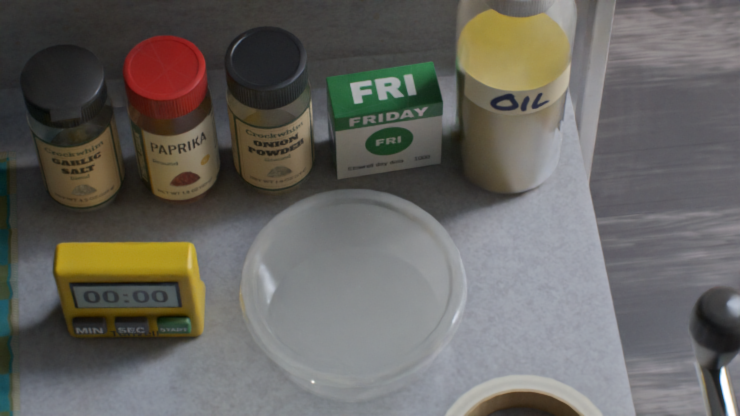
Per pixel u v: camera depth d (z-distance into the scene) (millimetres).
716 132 2309
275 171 1141
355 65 1213
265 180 1149
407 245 1150
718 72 2357
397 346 1114
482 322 1122
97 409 1094
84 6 1144
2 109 1204
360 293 1133
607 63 2366
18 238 1156
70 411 1094
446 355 1111
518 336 1117
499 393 1076
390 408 1093
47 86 1081
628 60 2368
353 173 1173
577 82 1294
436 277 1138
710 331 933
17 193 1173
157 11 1154
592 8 1218
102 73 1086
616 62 2366
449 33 1201
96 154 1114
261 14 1167
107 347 1115
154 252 1067
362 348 1114
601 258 1144
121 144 1191
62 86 1081
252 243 1152
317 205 1166
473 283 1136
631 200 2259
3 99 1203
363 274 1140
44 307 1130
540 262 1143
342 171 1169
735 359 2146
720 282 2199
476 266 1142
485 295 1132
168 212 1164
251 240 1153
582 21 1241
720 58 2368
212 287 1136
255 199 1169
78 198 1143
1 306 1130
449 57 1216
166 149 1112
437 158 1175
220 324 1123
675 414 2110
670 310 2180
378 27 1189
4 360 1111
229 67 1087
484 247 1149
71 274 1062
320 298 1132
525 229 1156
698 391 2125
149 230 1158
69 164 1114
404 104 1129
